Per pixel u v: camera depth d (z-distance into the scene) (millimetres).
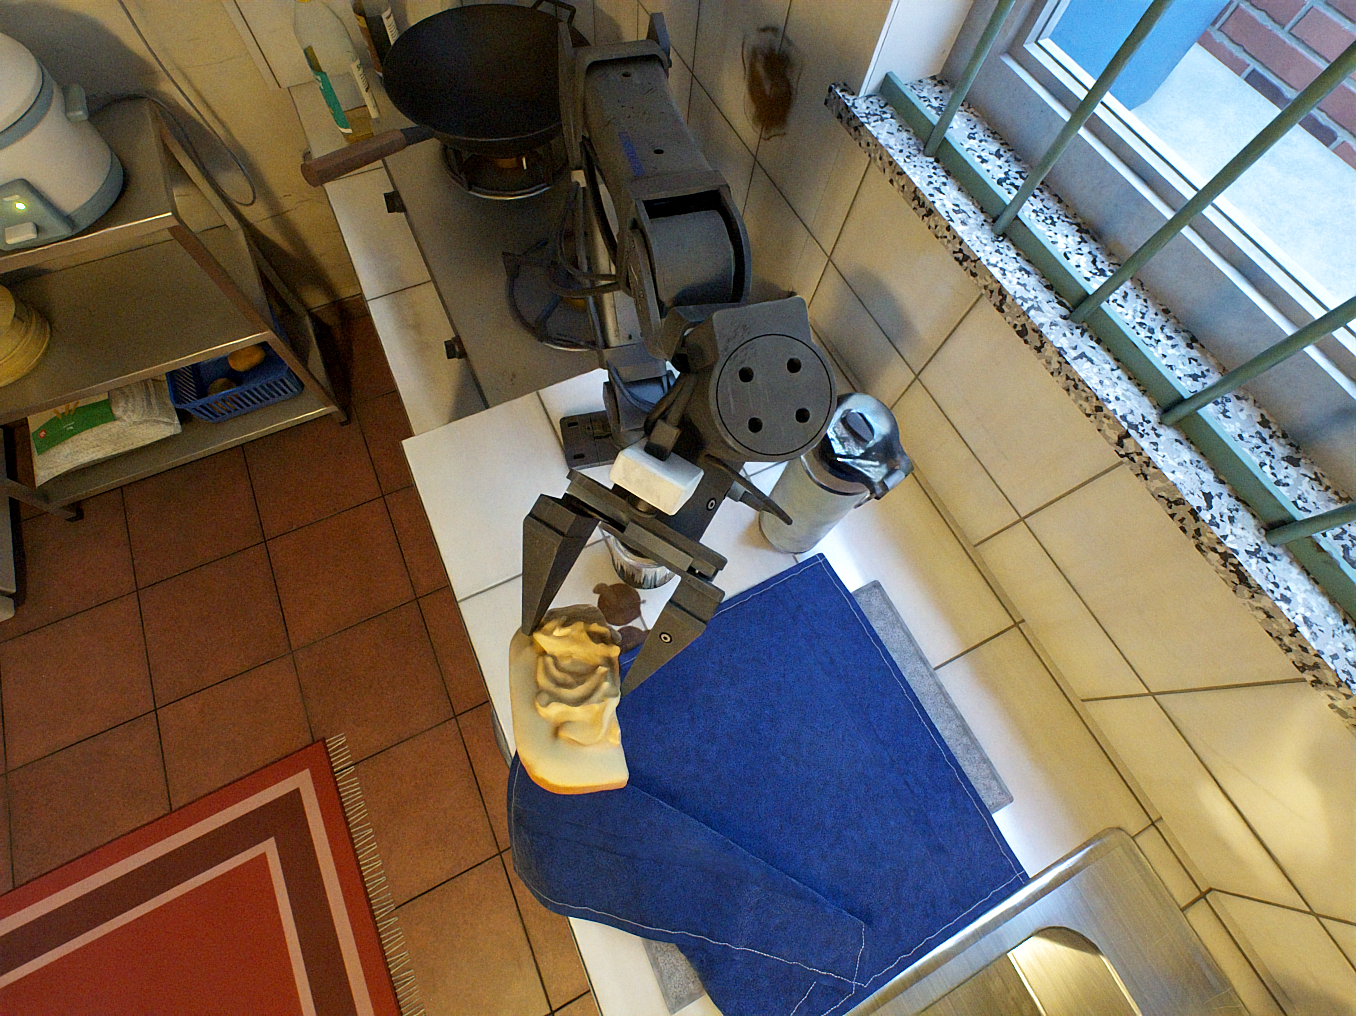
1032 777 649
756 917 574
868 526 754
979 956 581
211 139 1252
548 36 992
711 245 333
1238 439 494
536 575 356
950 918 591
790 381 270
